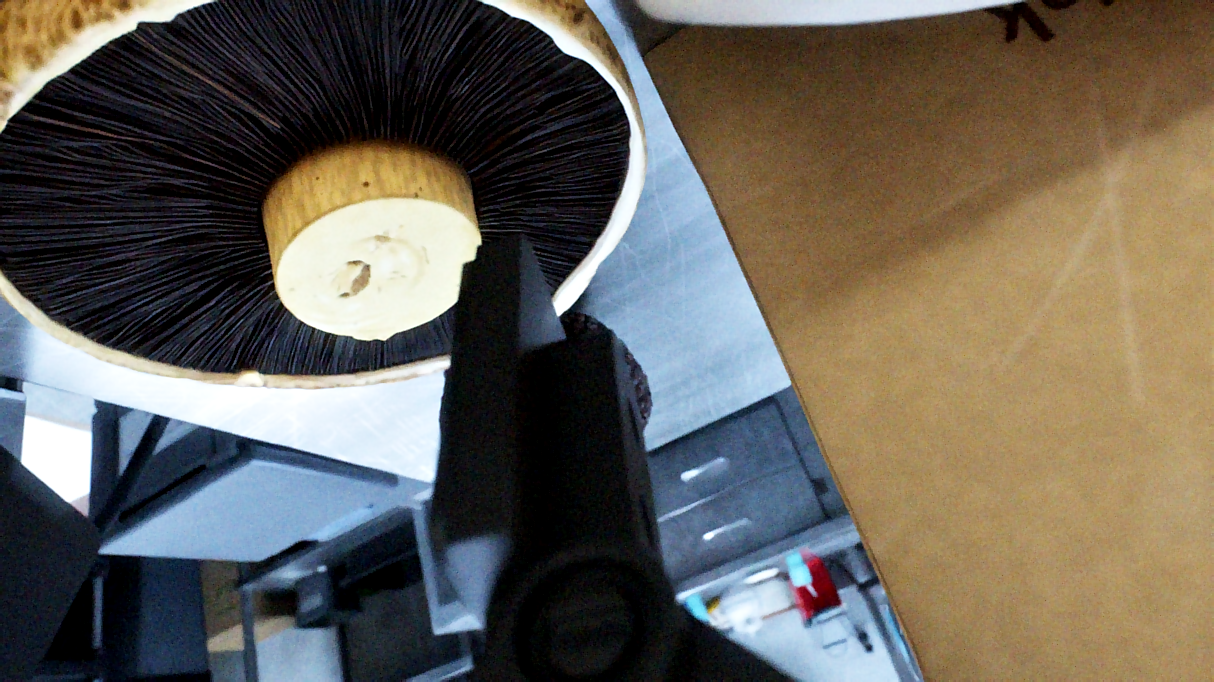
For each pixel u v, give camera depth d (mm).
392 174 117
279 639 3475
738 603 2274
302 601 2976
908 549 105
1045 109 112
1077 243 104
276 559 3234
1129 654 89
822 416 116
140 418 479
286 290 121
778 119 136
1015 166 112
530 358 68
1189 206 98
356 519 561
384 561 2770
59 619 95
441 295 137
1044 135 111
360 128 115
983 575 99
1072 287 103
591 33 110
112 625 2613
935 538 103
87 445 730
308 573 3008
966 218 114
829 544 2044
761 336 297
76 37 87
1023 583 97
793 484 2145
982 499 102
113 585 2684
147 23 91
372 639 3266
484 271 74
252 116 110
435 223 122
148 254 125
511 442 56
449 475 57
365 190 114
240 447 430
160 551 494
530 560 52
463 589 56
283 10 96
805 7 62
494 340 66
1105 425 97
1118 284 100
